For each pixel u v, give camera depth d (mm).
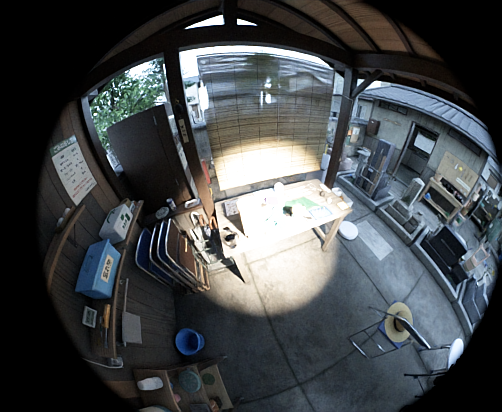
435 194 2483
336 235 2071
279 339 1127
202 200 1250
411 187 1698
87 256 351
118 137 752
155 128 905
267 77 767
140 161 1016
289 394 701
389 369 674
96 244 443
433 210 2536
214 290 1492
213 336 1117
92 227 494
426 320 923
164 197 1393
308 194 1483
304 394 690
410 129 2594
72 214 275
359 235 2055
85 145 402
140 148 941
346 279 1563
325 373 829
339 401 563
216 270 1681
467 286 825
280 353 1022
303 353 1009
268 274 1661
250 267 1727
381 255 1761
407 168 4626
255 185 3061
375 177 2228
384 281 1470
